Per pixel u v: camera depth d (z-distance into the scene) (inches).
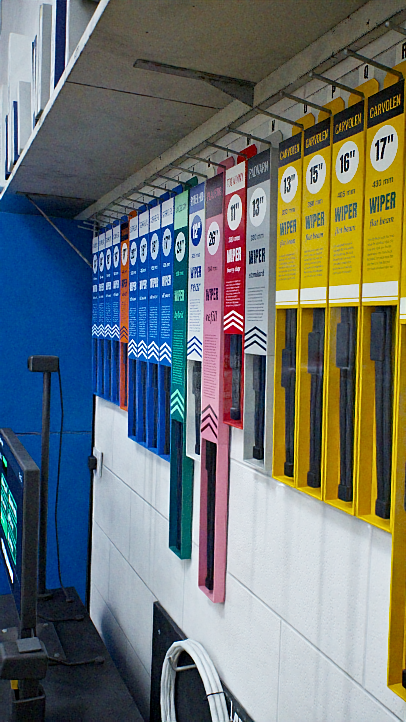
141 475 64.89
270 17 32.30
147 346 60.04
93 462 80.21
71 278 81.18
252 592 42.12
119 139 54.32
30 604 50.30
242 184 41.29
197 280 48.46
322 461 33.05
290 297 35.83
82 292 81.81
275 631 39.24
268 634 40.05
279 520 39.00
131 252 64.62
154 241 57.84
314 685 35.18
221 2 31.00
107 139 54.44
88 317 82.28
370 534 30.89
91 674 56.76
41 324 80.12
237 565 44.25
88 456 80.99
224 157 46.09
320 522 34.88
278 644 38.88
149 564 62.08
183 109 46.31
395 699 29.06
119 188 71.06
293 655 37.26
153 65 38.25
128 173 66.24
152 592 61.11
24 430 80.09
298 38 34.49
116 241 69.96
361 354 29.93
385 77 29.36
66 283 80.98
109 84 42.04
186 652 51.39
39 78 50.46
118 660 71.75
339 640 33.10
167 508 57.58
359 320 30.10
